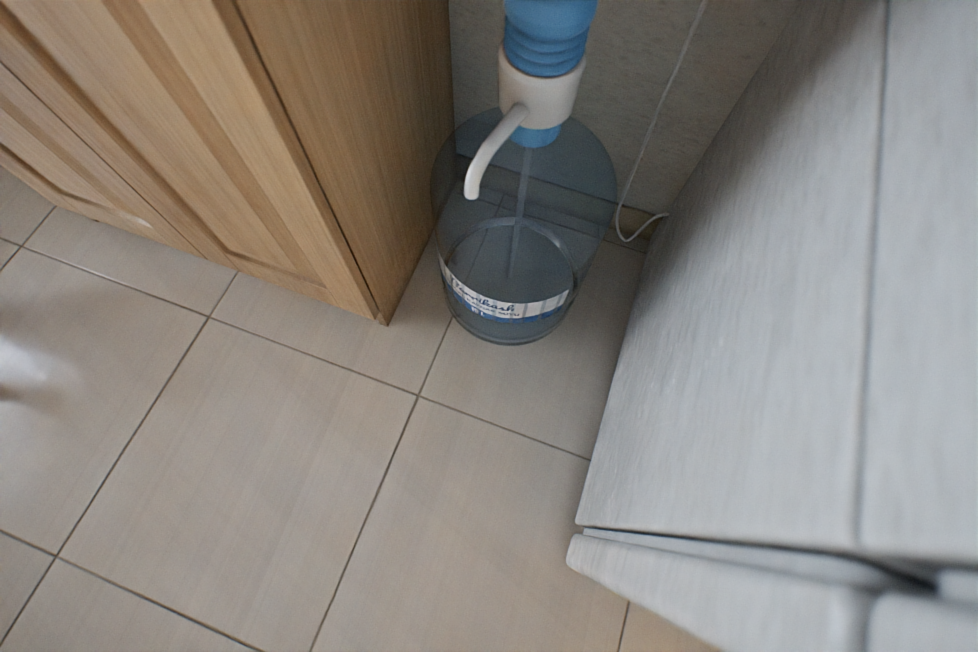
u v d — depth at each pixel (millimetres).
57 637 760
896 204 260
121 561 803
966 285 199
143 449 872
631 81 744
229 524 827
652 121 727
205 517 830
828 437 251
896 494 198
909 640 172
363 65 551
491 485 859
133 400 904
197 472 858
